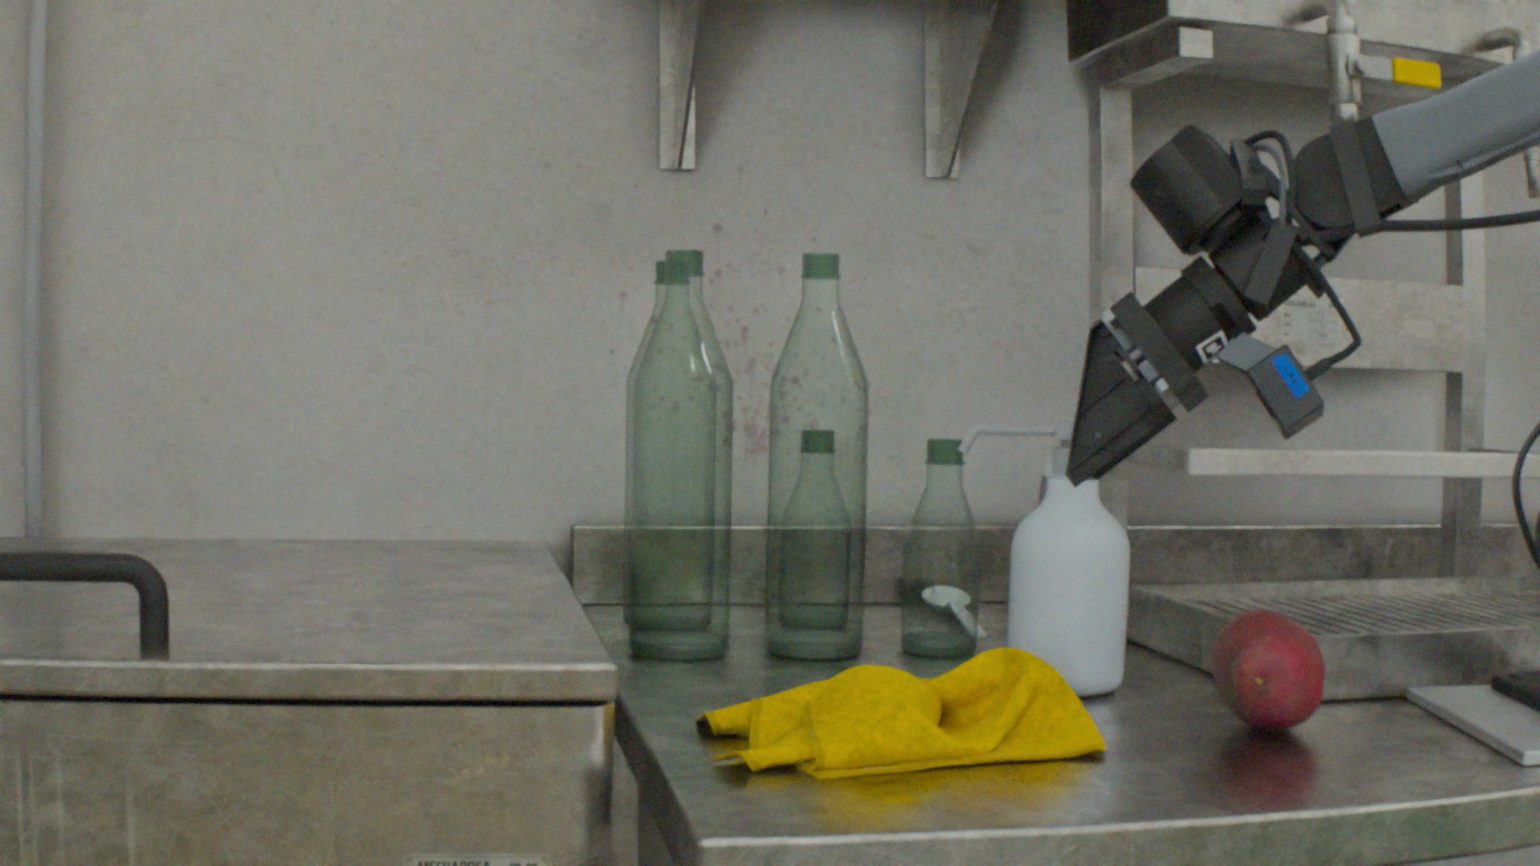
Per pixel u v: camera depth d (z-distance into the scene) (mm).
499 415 1421
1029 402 1434
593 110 1403
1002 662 918
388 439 1420
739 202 1413
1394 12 1121
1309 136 1422
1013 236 1422
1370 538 1438
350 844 815
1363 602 1190
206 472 1418
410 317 1413
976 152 1415
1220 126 1419
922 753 839
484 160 1404
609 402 1423
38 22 1347
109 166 1395
